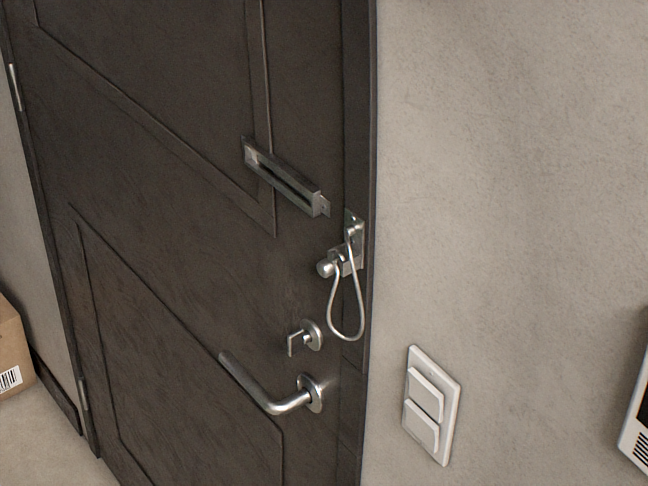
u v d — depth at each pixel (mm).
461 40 726
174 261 1501
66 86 1619
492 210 776
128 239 1651
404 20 781
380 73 845
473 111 749
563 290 727
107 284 1861
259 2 973
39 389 2737
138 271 1671
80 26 1453
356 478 1199
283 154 1069
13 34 1759
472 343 876
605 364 707
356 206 959
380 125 879
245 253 1261
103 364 2103
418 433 1004
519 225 750
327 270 979
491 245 795
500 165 744
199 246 1390
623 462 721
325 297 1111
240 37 1046
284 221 1130
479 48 710
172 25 1181
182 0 1130
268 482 1505
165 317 1628
